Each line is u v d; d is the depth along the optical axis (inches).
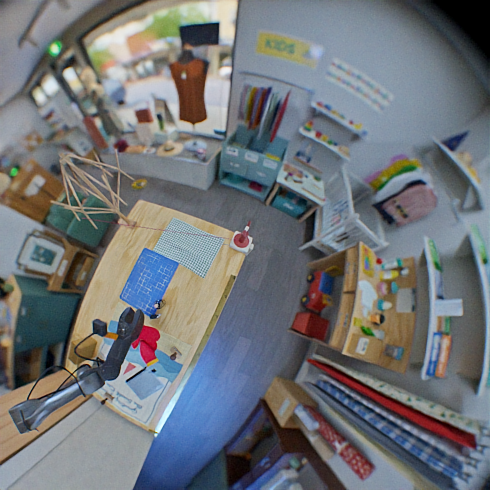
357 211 46.30
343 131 23.18
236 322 54.97
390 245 26.20
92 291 22.30
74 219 39.64
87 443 8.19
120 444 11.38
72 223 39.27
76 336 19.52
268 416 35.03
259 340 53.28
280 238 62.70
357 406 12.71
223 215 64.99
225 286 22.61
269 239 62.50
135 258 23.61
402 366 11.46
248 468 27.37
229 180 65.69
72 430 8.56
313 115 24.70
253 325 54.64
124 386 18.64
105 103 30.43
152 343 20.48
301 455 16.45
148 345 20.09
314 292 50.53
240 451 35.44
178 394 18.67
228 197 67.45
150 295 22.13
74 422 10.11
